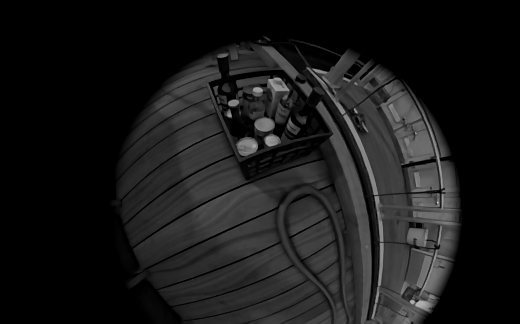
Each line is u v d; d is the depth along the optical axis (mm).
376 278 819
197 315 383
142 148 254
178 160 339
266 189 455
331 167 451
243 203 435
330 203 499
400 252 909
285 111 298
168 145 310
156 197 320
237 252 439
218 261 418
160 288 327
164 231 339
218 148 388
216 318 415
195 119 334
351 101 570
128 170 234
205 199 392
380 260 745
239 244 440
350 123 563
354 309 693
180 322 342
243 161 244
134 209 272
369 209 703
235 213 429
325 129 309
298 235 505
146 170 283
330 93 507
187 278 375
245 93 257
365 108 621
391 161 726
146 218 302
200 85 296
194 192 376
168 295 334
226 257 427
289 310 530
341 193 466
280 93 269
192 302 381
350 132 580
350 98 568
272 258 481
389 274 871
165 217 339
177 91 256
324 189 525
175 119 298
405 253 994
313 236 525
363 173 647
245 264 451
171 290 343
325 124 294
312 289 554
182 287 365
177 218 372
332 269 578
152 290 284
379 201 667
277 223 451
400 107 448
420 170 597
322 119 290
